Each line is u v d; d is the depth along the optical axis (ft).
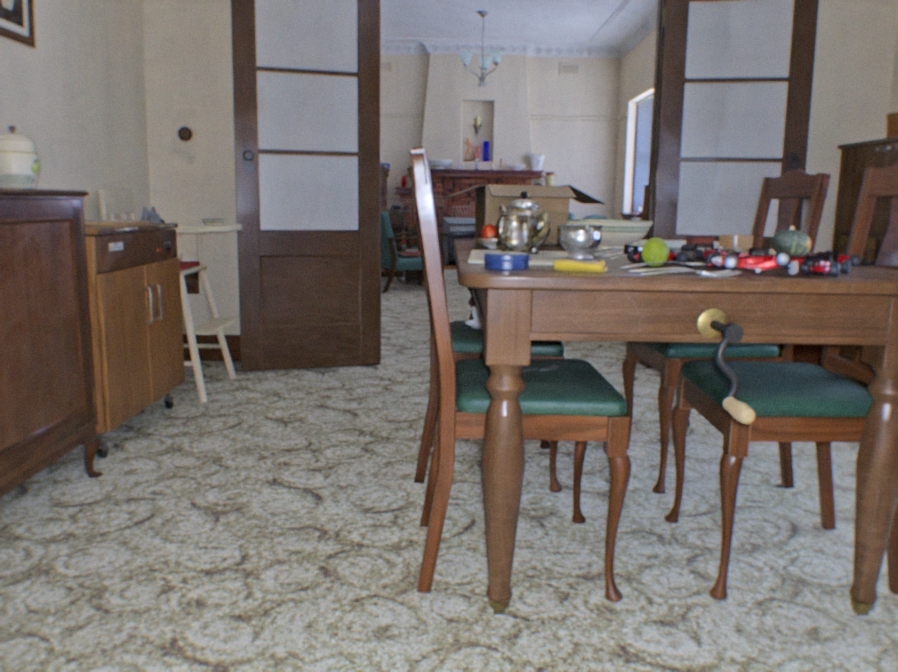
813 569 6.076
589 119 34.392
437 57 33.678
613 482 5.424
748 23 12.357
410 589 5.709
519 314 4.784
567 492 7.699
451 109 34.069
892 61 12.931
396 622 5.250
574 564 6.142
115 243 8.300
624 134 33.213
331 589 5.690
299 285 12.958
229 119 13.125
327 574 5.921
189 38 12.890
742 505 7.398
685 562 6.191
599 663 4.797
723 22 12.436
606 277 4.568
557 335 4.803
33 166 7.090
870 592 5.186
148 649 4.867
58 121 10.124
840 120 13.109
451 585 5.778
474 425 5.438
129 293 8.697
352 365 13.448
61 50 10.151
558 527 6.853
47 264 6.863
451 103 34.024
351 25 12.507
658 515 7.142
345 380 12.450
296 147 12.567
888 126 11.690
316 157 12.696
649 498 7.560
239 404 10.877
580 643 5.020
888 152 10.856
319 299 13.106
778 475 8.244
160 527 6.719
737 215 12.897
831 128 13.133
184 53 12.933
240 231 12.463
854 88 13.013
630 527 6.867
